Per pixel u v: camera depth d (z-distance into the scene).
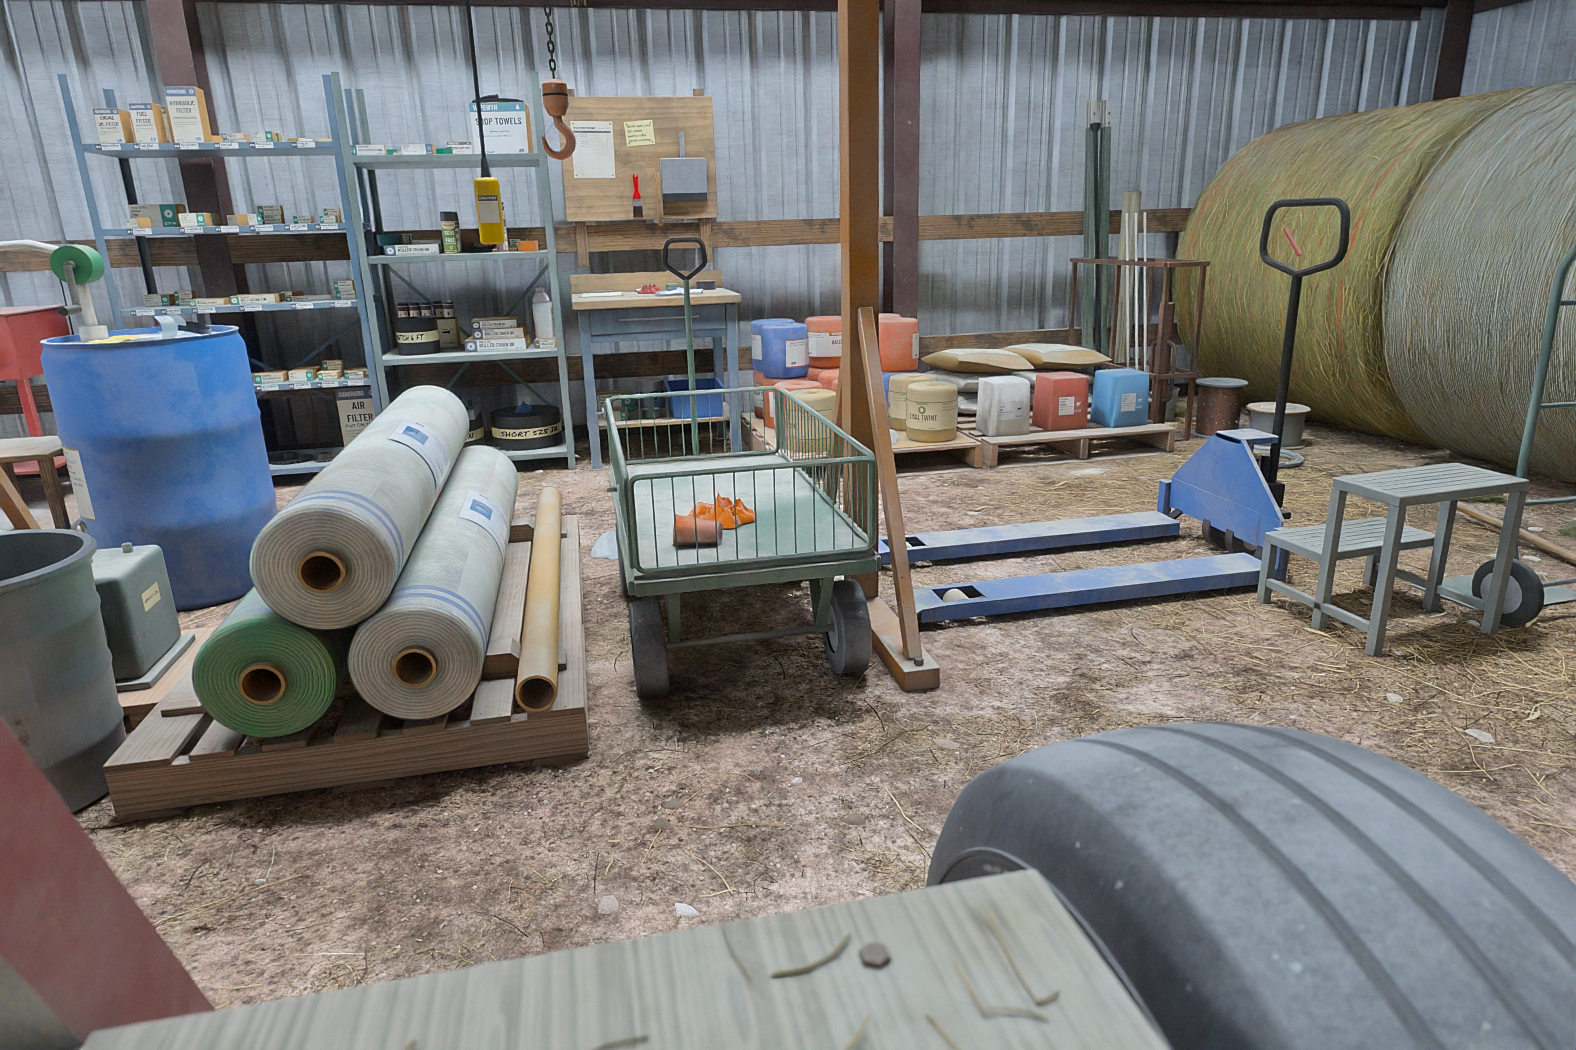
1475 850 0.588
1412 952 0.521
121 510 3.063
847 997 0.494
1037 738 2.264
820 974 0.510
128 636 2.456
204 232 4.377
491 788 2.126
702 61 5.269
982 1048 0.461
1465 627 2.791
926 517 3.982
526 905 1.753
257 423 3.347
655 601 2.493
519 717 2.186
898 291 5.635
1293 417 4.884
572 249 5.184
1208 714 2.349
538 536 3.096
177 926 1.726
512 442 4.959
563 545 3.328
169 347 3.006
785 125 5.426
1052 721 2.338
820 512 2.710
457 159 4.441
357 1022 0.488
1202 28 5.785
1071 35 5.624
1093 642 2.766
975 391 5.296
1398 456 4.731
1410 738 2.216
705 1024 0.480
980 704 2.431
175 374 3.023
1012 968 0.510
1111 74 5.740
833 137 5.506
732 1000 0.494
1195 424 5.549
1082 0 5.575
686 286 3.233
